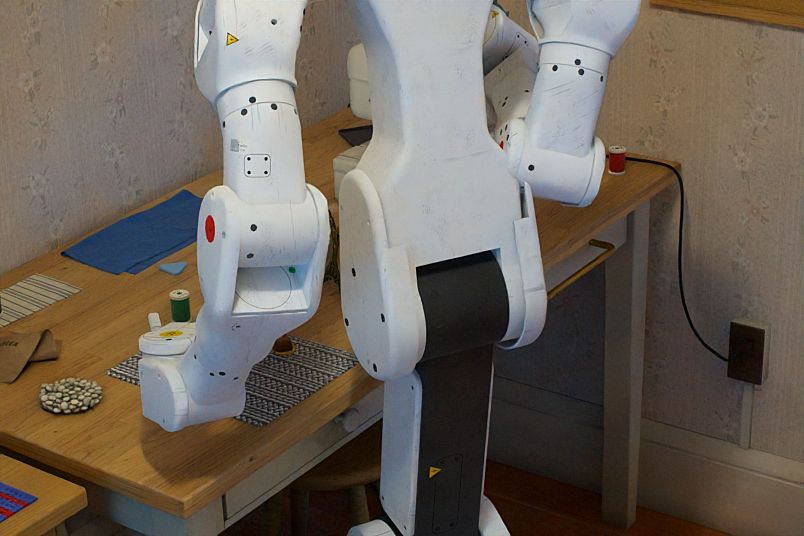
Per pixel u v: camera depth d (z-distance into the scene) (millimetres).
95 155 2910
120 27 2893
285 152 1877
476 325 2146
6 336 2476
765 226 3076
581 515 3417
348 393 2359
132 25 2916
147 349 2126
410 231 2090
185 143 3098
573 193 2154
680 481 3360
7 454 2395
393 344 2092
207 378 2014
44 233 2848
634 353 3206
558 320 3421
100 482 2190
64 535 2130
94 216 2940
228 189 1868
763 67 2967
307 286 1926
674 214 3179
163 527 2213
